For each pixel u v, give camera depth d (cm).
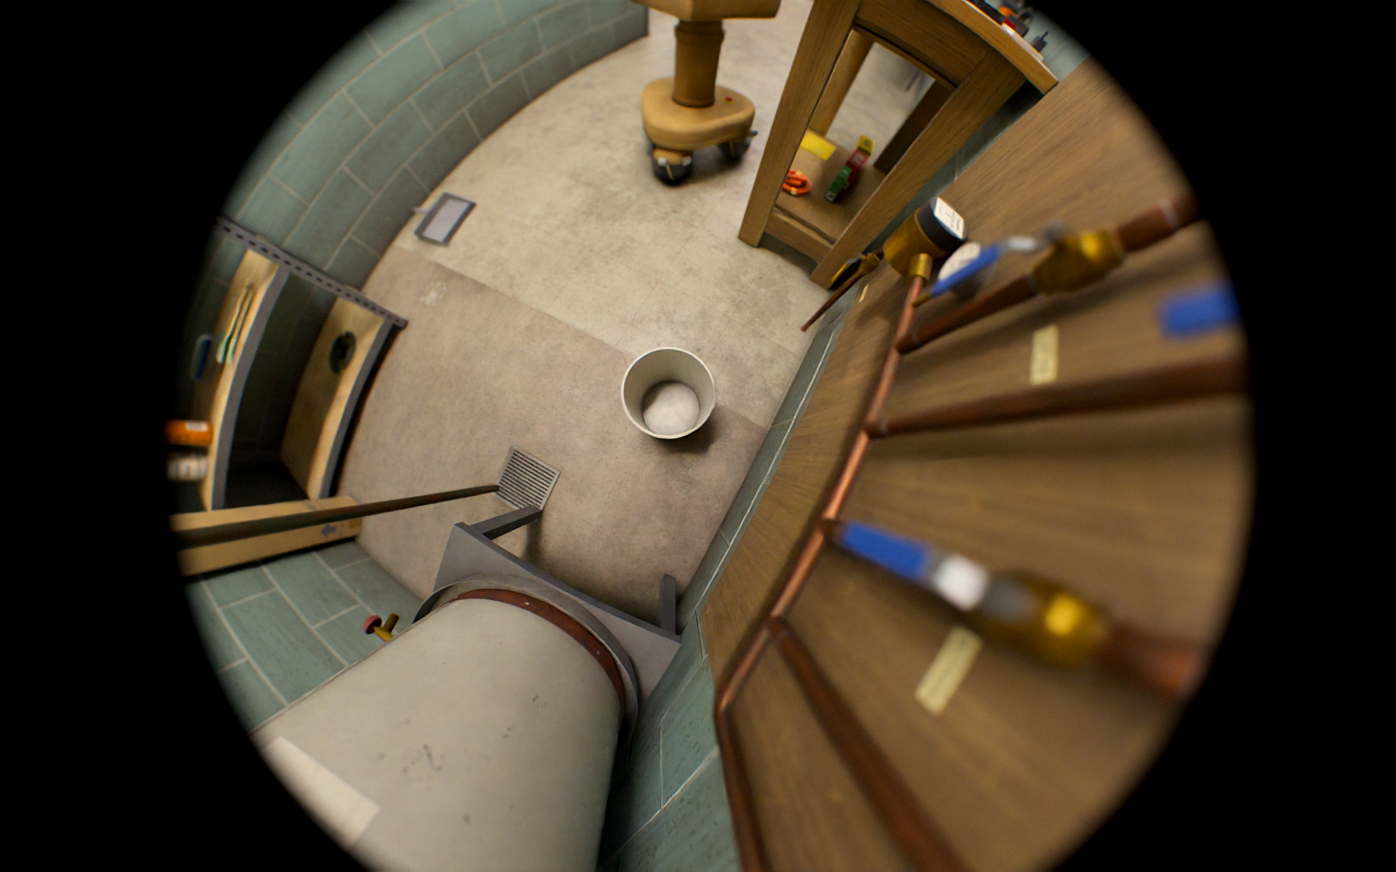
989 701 9.1
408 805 7.7
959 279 18.0
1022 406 12.7
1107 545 7.3
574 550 84.3
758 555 48.4
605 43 80.9
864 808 10.0
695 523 89.7
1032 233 16.9
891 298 45.7
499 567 48.3
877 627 19.5
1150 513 5.6
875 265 55.4
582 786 22.5
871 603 21.5
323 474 60.7
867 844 7.9
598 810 22.3
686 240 92.0
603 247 87.9
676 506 89.1
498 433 81.8
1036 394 11.8
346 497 69.1
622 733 49.4
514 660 31.5
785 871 9.3
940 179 44.9
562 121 85.8
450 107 54.6
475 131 72.9
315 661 28.4
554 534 83.5
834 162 80.5
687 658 55.4
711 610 54.2
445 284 79.1
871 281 59.8
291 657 23.4
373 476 73.3
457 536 47.2
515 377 83.0
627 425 87.7
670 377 86.6
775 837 12.4
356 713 11.8
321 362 60.8
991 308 18.1
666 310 90.3
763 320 94.8
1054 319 14.0
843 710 14.5
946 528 18.4
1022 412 12.8
